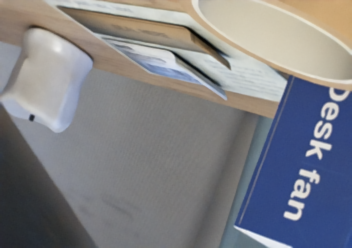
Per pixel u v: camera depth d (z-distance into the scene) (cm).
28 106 90.9
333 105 53.8
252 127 174.3
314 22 39.0
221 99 86.8
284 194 53.8
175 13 66.4
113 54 89.1
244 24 47.0
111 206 155.0
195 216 171.4
